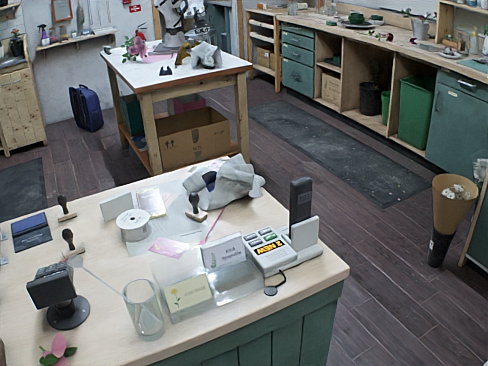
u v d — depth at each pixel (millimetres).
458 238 2261
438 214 1898
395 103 3105
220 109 4232
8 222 1067
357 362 1624
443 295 1894
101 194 1174
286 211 1055
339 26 3426
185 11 2399
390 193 2722
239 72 2478
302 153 3297
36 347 698
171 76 2322
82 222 1056
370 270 2110
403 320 1794
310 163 3148
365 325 1797
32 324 749
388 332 1745
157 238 985
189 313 778
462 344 1611
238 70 2430
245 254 900
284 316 845
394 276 2054
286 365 970
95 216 1078
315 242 904
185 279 861
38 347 698
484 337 1616
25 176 3222
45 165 3381
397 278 2039
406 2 3253
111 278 869
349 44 3408
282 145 3438
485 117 2298
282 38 4194
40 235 1005
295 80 4219
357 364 1615
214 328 745
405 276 2044
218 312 777
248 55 4941
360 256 2212
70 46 3976
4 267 901
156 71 2444
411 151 3095
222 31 5923
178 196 1143
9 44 3340
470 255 1969
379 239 2324
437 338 1670
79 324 751
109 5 3972
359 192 2763
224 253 835
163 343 716
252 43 4973
